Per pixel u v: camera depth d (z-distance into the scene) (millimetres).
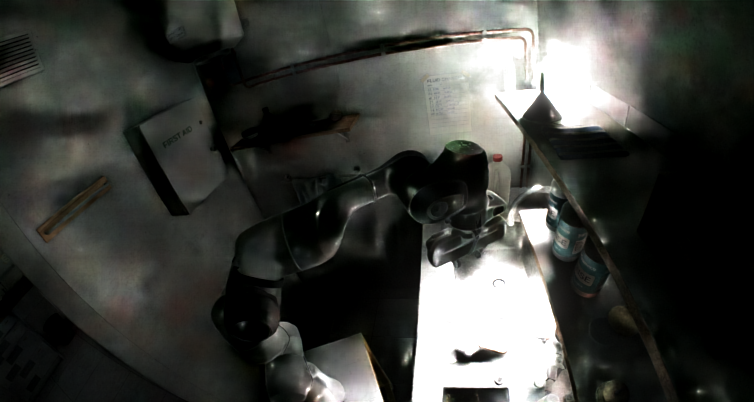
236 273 434
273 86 1302
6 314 1101
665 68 376
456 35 1054
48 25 493
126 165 888
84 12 624
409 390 1408
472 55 1112
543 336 743
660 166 398
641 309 216
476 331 828
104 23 723
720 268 153
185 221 1190
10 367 963
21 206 456
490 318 853
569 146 506
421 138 1371
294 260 421
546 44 950
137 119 942
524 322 810
